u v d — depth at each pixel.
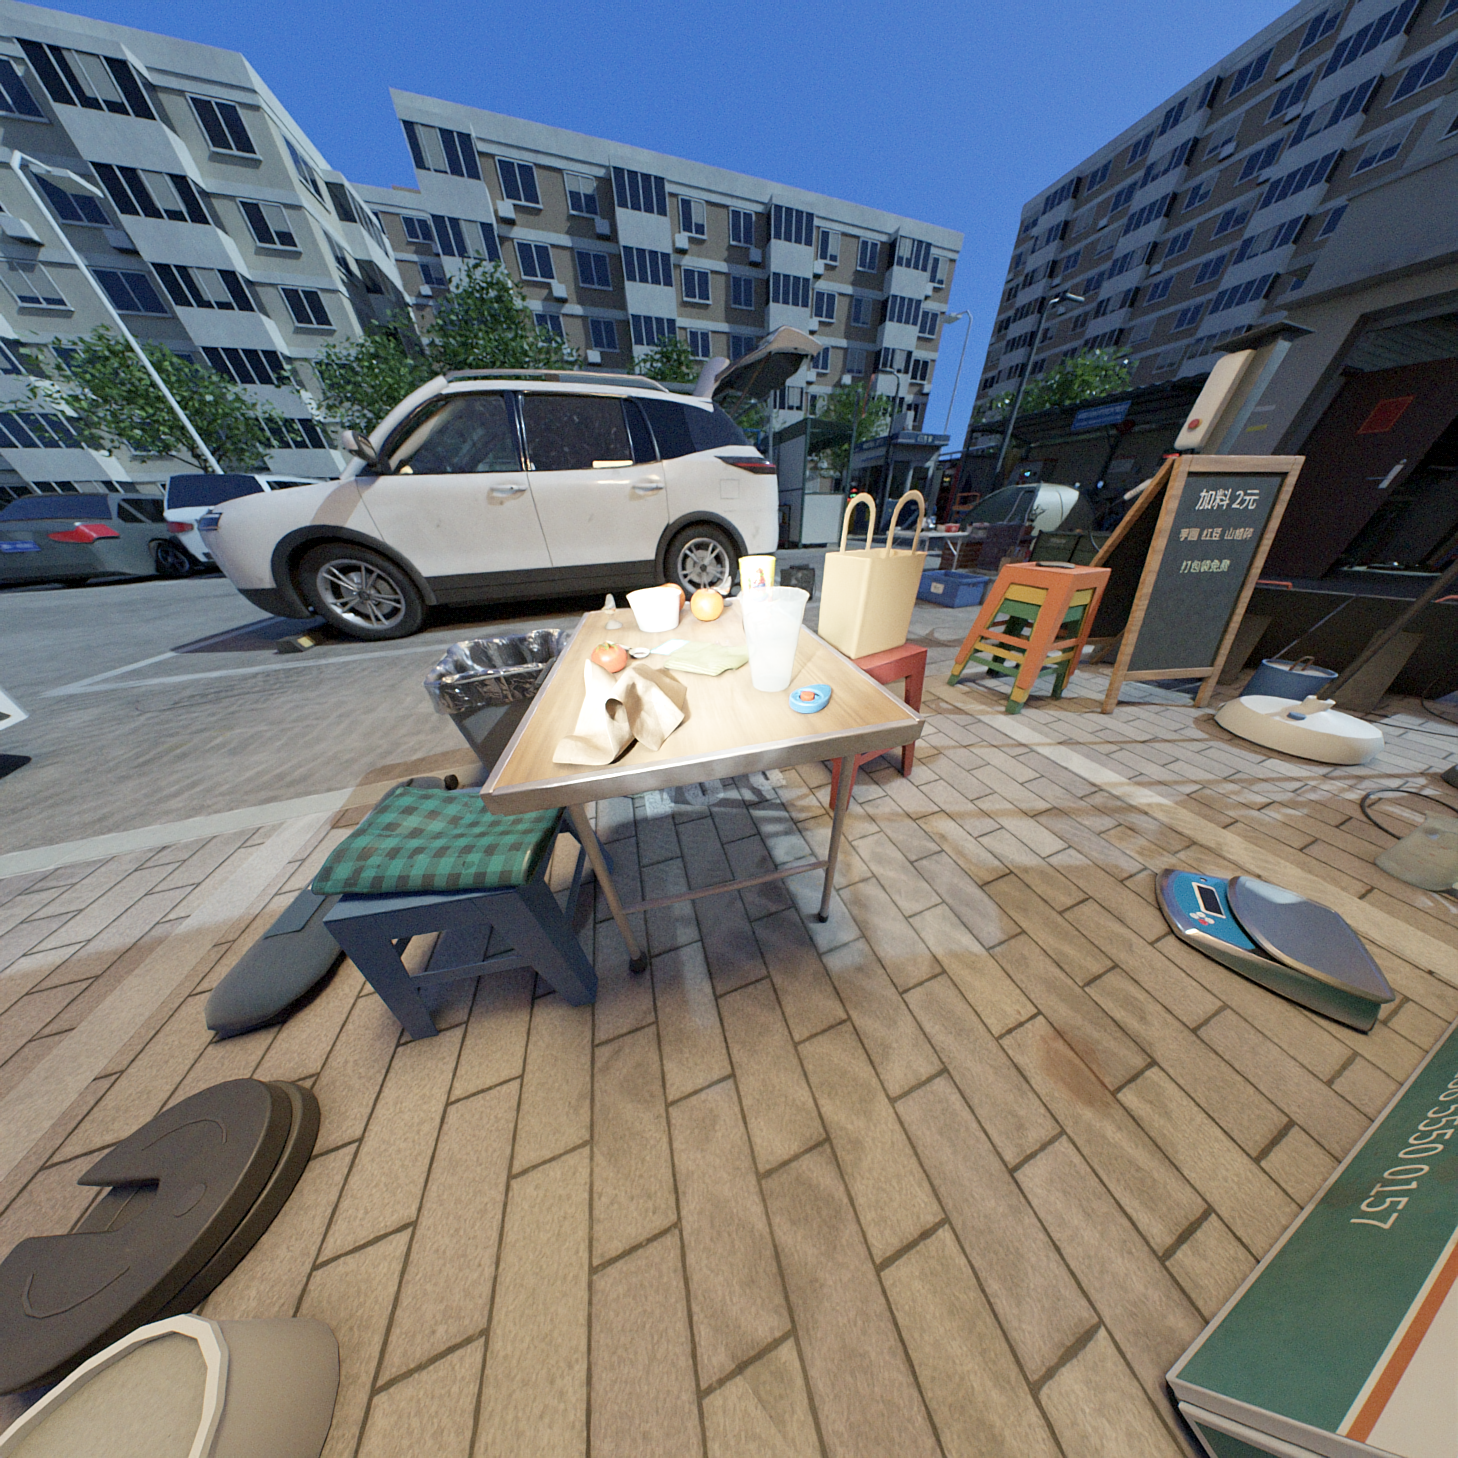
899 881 0.826
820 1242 0.412
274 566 2.168
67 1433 0.253
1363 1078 0.513
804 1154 0.472
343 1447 0.318
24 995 0.643
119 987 0.654
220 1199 0.390
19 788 1.180
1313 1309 0.301
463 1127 0.498
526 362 8.719
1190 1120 0.485
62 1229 0.422
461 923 0.482
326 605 2.370
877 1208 0.432
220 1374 0.267
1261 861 0.839
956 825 0.967
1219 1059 0.539
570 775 0.350
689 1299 0.383
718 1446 0.318
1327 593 1.432
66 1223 0.425
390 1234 0.420
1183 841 0.897
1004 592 1.422
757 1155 0.473
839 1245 0.410
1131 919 0.731
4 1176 0.457
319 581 2.297
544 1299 0.383
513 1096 0.526
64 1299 0.336
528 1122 0.503
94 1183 0.401
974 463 9.264
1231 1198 0.427
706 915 0.767
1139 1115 0.492
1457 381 3.105
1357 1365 0.251
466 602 2.771
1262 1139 0.467
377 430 2.102
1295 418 3.210
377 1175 0.460
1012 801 1.039
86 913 0.784
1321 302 2.962
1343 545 3.787
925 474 11.021
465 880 0.462
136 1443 0.250
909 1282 0.388
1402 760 1.153
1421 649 1.396
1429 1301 0.259
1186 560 1.275
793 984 0.650
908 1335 0.362
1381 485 3.524
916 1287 0.385
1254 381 1.496
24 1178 0.456
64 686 1.978
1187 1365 0.320
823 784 1.125
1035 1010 0.603
